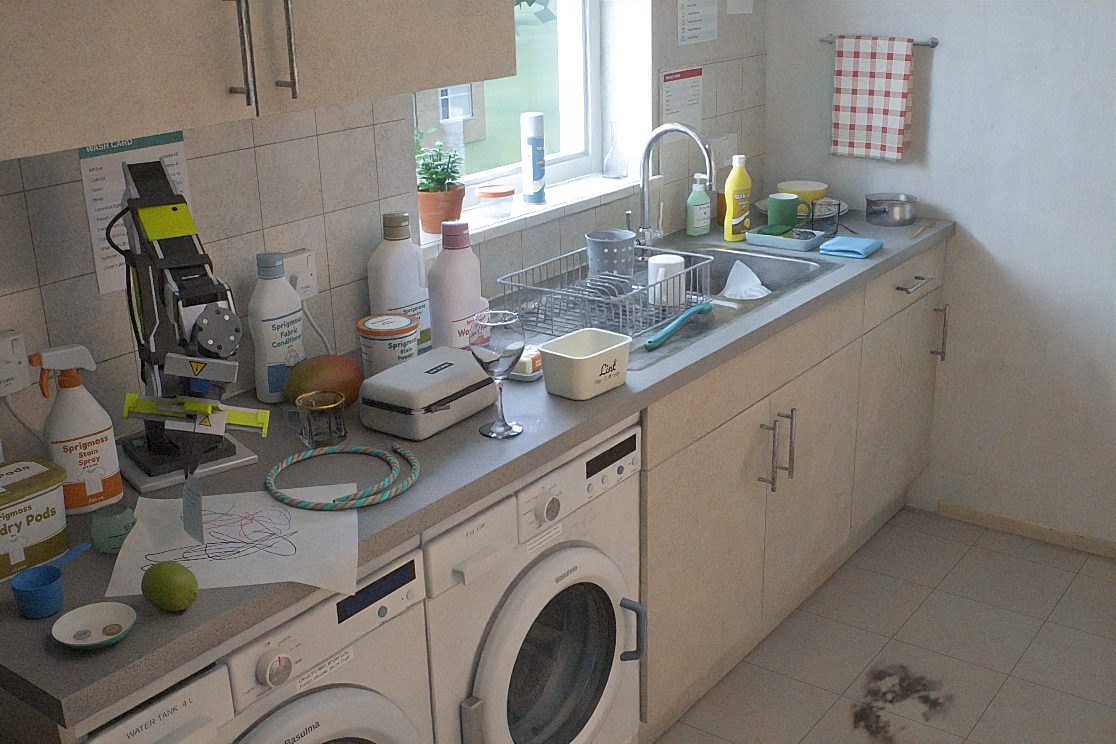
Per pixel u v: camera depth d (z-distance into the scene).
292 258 2.253
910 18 3.346
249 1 1.726
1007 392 3.485
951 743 2.663
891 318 3.214
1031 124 3.232
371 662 1.800
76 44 1.524
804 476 2.935
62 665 1.397
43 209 1.863
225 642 1.557
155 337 1.847
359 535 1.695
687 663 2.610
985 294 3.443
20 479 1.613
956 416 3.601
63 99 1.524
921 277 3.288
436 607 1.902
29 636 1.458
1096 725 2.703
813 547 3.065
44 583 1.537
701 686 2.839
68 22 1.509
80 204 1.913
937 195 3.445
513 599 2.038
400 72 1.993
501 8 2.164
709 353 2.395
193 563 1.624
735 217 3.234
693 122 3.363
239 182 2.158
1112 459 3.355
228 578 1.584
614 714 2.427
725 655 2.915
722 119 3.492
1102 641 3.025
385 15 1.943
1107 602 3.201
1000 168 3.316
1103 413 3.334
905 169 3.480
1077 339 3.321
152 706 1.472
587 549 2.180
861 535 3.518
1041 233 3.299
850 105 3.458
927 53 3.346
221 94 1.717
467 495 1.853
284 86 1.782
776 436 2.663
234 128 2.127
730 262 3.165
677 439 2.392
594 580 2.194
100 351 1.992
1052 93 3.177
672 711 2.741
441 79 2.074
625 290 2.734
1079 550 3.472
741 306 2.684
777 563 2.900
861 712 2.782
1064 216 3.249
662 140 3.255
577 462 2.137
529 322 2.630
